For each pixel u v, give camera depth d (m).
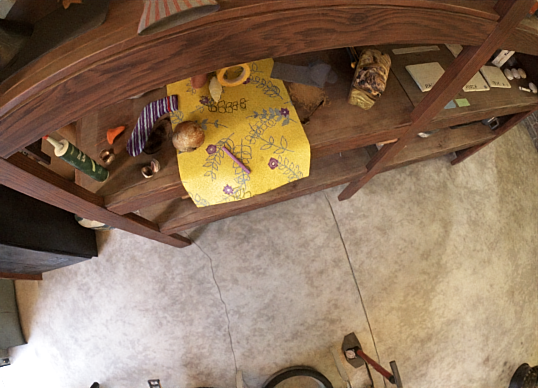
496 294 1.584
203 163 0.738
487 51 0.432
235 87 0.812
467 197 1.802
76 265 1.649
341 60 0.858
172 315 1.579
